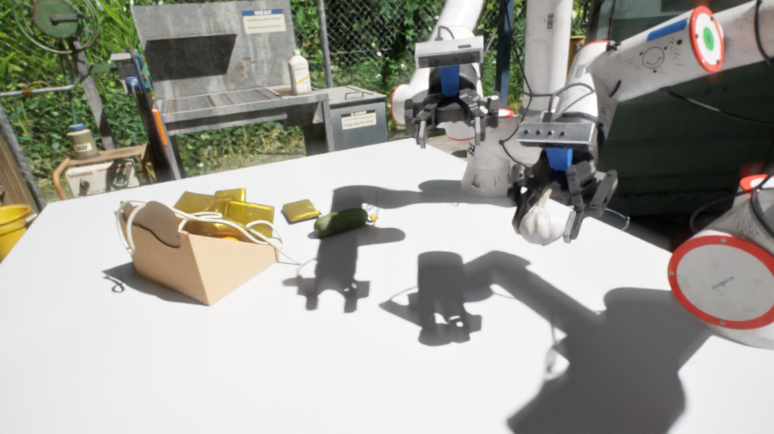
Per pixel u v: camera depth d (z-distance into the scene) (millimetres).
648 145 2275
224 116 2231
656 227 2349
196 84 2646
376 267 847
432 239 939
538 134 523
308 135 3030
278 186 1319
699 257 493
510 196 582
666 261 799
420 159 1475
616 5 1975
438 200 1135
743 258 458
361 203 1152
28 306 802
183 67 2582
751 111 2219
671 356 585
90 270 913
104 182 2163
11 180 2375
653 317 660
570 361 589
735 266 466
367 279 810
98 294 824
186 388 590
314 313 725
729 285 477
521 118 998
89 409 568
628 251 840
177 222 707
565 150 530
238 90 2760
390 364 606
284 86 2800
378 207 1119
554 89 935
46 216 1217
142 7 2387
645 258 813
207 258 738
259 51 2724
